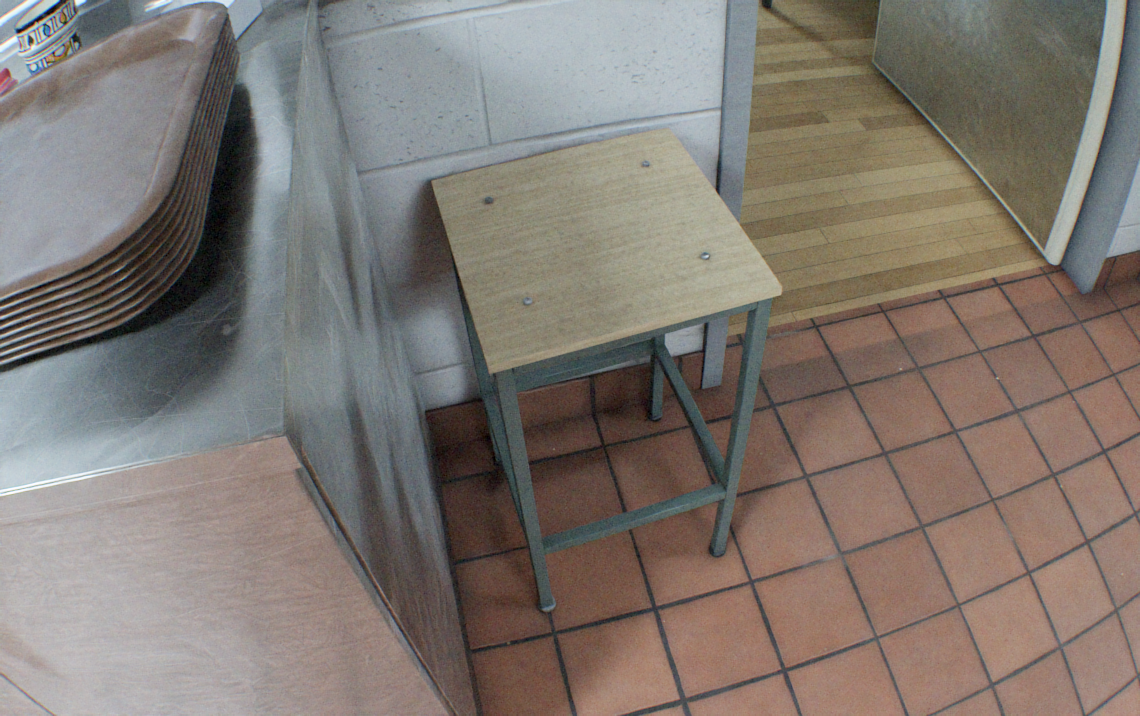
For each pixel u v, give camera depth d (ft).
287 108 1.891
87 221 1.390
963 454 4.547
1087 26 4.164
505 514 4.499
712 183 3.870
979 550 4.117
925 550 4.160
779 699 3.700
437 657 2.630
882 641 3.842
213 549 1.541
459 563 4.310
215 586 1.648
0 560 1.414
